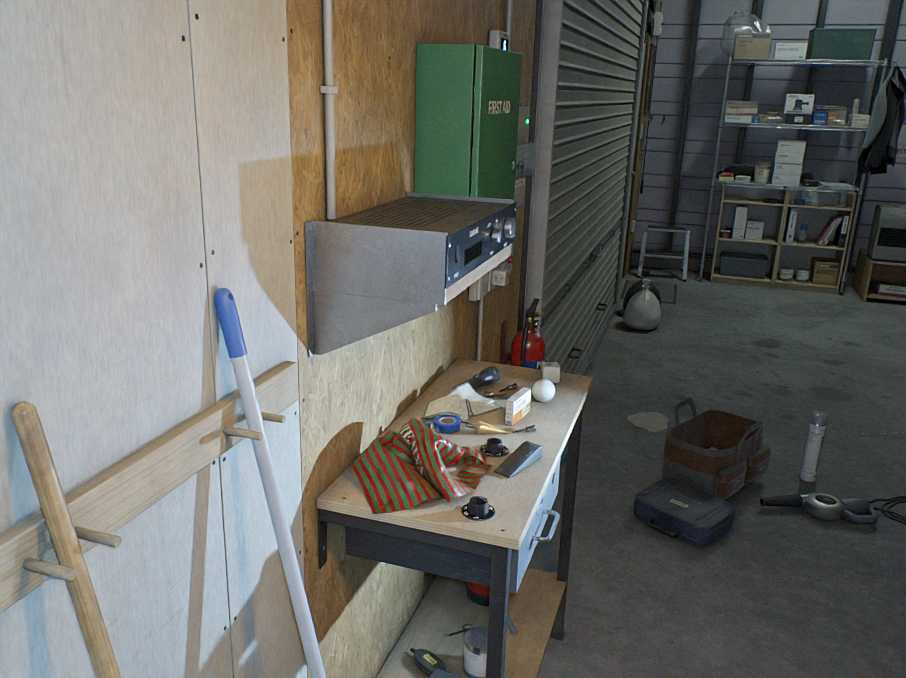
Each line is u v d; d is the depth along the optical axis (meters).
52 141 0.788
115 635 0.976
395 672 1.952
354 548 1.564
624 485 3.352
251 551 1.272
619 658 2.324
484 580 1.486
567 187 3.504
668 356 5.034
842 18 6.658
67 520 0.807
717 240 6.992
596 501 3.213
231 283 1.121
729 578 2.729
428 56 1.675
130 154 0.895
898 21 6.540
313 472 1.457
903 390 4.572
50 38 0.771
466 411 1.869
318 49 1.279
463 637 2.084
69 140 0.809
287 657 1.448
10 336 0.769
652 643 2.393
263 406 1.207
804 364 4.965
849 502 3.141
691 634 2.438
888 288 6.537
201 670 1.174
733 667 2.304
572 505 2.255
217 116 1.042
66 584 0.820
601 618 2.498
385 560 1.548
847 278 7.125
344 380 1.539
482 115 1.692
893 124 6.150
